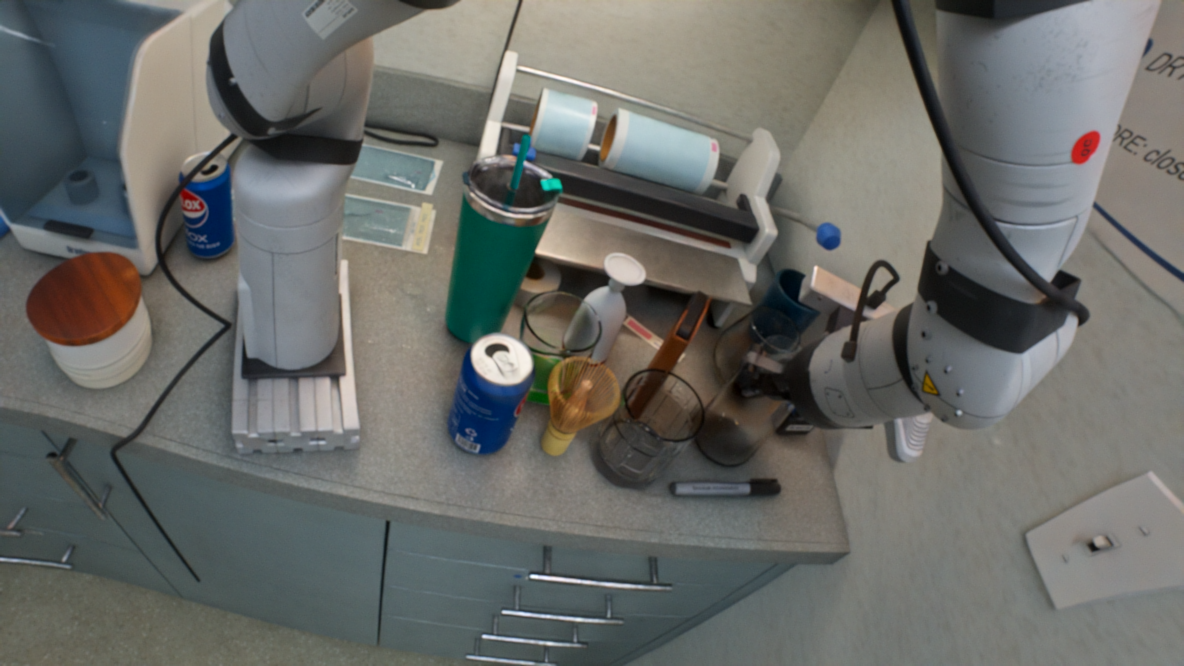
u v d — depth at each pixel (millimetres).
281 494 523
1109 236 385
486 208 530
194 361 504
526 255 582
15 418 450
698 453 673
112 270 483
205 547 746
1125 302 366
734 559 627
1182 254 338
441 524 553
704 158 820
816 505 671
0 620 951
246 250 430
